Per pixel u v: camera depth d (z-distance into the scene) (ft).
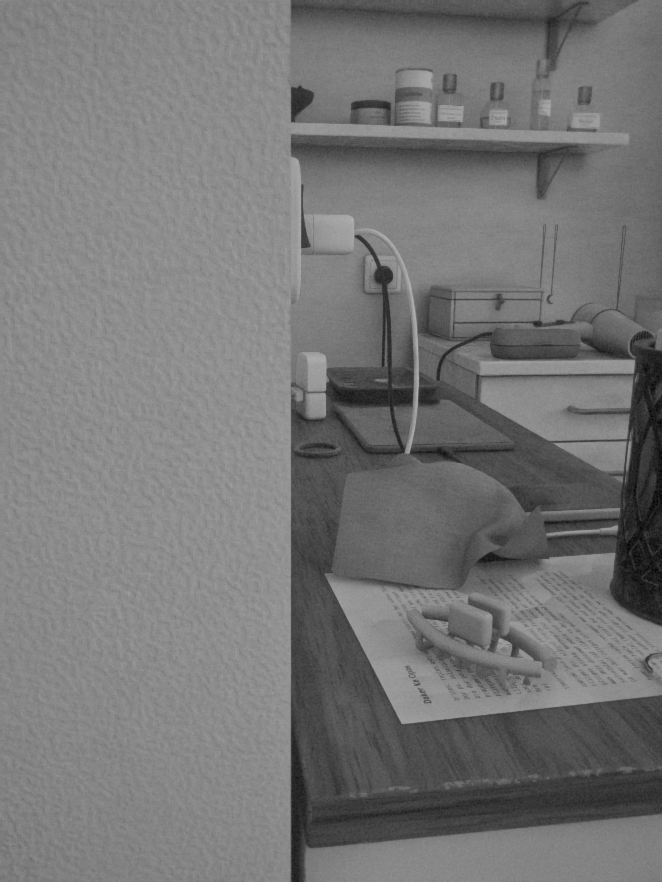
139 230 0.611
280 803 0.749
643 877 1.217
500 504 1.792
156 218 0.610
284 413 0.661
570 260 6.212
